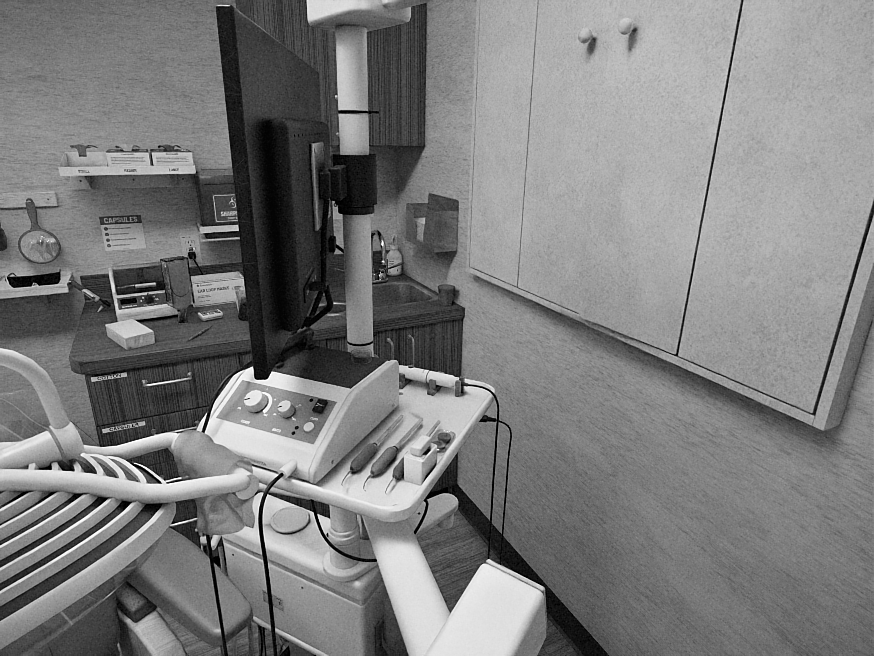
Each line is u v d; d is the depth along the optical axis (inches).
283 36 73.28
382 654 47.02
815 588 40.93
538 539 73.82
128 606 48.23
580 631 68.00
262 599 49.01
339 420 26.18
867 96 32.09
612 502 59.63
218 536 51.57
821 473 39.37
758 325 39.98
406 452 27.10
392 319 77.83
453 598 76.20
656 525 54.34
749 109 38.36
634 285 49.56
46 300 79.70
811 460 39.87
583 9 50.81
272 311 24.55
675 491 51.58
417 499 23.86
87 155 77.37
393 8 29.66
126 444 17.53
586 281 54.61
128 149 73.78
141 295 75.82
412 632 20.03
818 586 40.71
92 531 13.17
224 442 26.83
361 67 33.29
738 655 47.86
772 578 43.94
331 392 27.52
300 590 45.92
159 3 75.77
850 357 35.45
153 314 74.74
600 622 64.41
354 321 38.65
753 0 37.09
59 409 14.09
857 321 34.38
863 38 31.86
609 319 52.78
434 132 83.89
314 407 26.76
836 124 33.71
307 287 28.10
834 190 34.32
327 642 46.36
